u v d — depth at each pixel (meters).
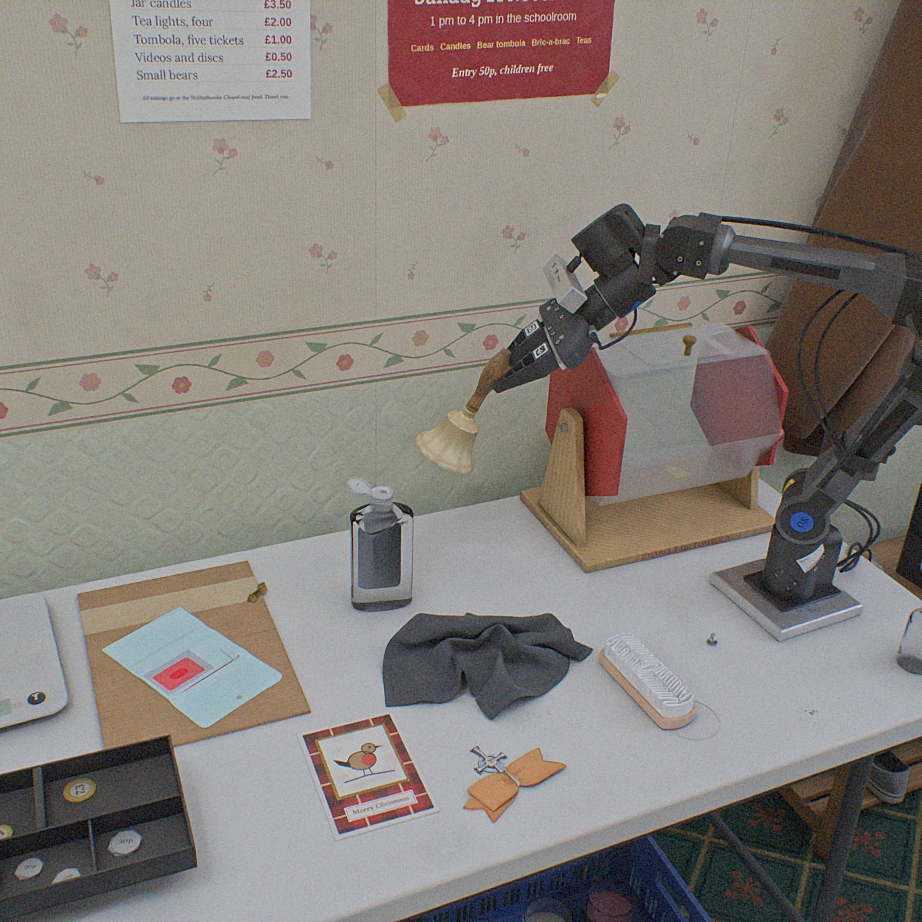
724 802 1.073
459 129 1.279
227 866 0.946
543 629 1.243
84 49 1.073
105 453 1.286
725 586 1.331
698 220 1.160
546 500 1.458
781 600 1.297
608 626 1.272
